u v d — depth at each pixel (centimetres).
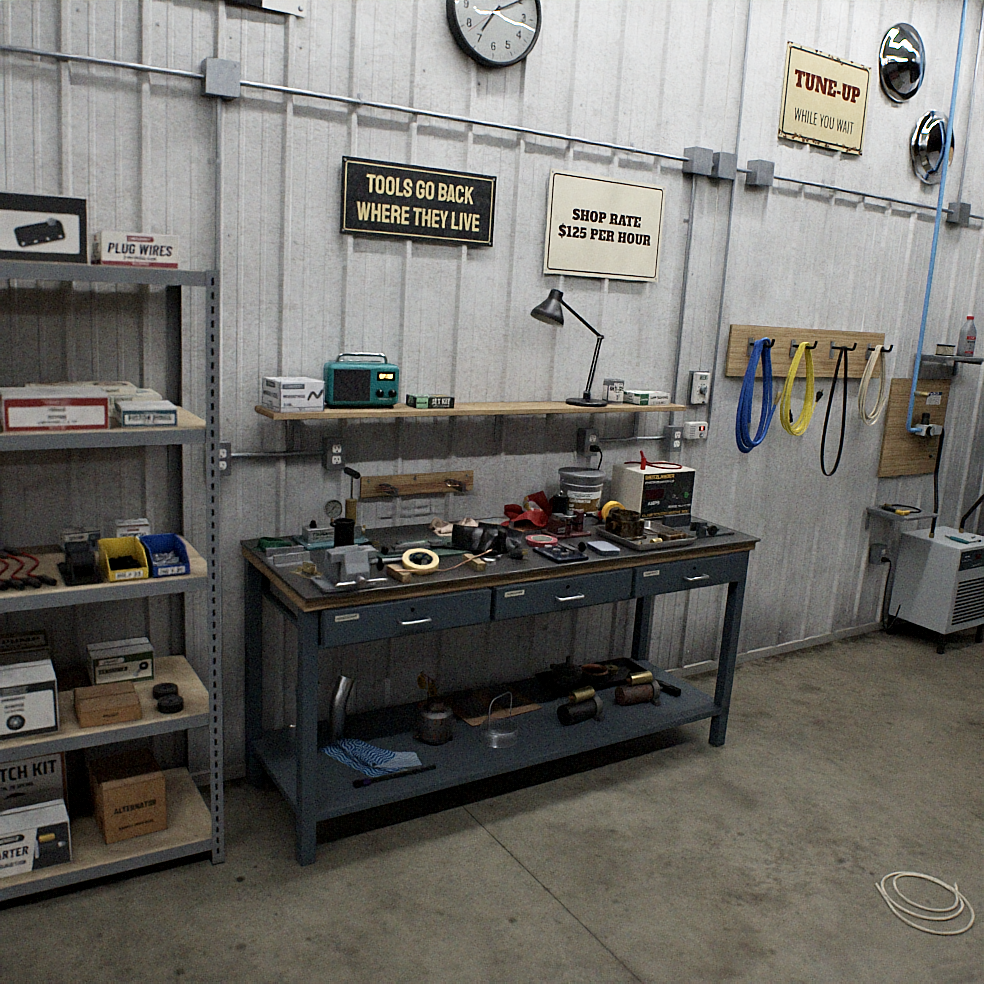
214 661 267.5
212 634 265.4
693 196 386.2
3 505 273.4
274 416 290.3
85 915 254.0
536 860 295.5
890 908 279.0
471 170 332.7
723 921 270.0
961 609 499.7
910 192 468.0
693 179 384.7
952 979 248.3
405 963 245.3
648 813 327.0
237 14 278.4
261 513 318.0
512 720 354.4
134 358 284.8
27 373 269.3
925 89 457.8
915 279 485.3
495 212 341.6
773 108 404.4
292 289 307.0
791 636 492.9
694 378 407.9
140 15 263.2
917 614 509.5
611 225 368.4
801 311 442.2
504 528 332.0
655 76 366.9
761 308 427.1
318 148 301.2
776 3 392.8
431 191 323.7
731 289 414.2
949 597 492.1
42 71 253.9
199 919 256.6
